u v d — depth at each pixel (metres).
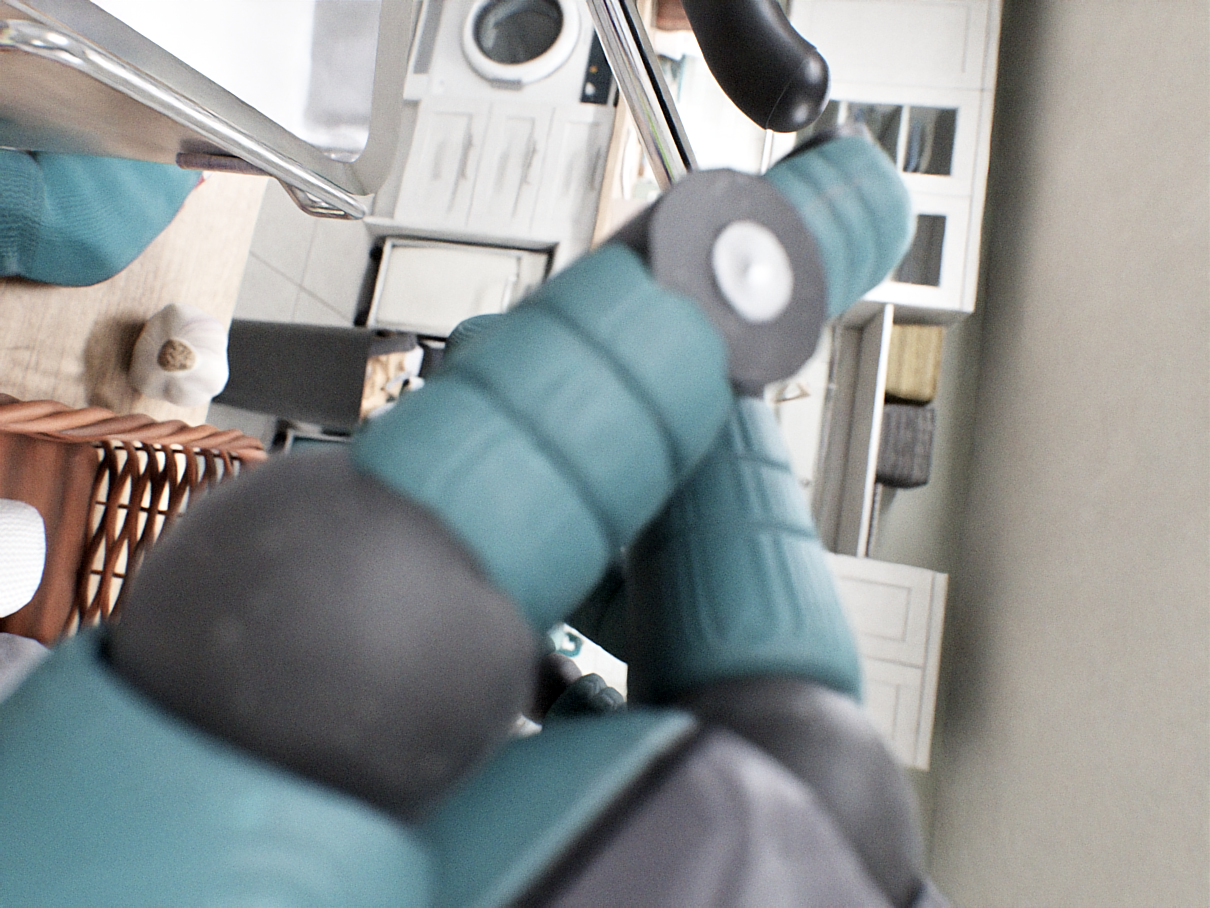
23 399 0.345
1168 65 1.638
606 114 2.174
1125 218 1.733
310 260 1.980
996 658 2.031
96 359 0.384
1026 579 1.935
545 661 0.103
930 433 2.189
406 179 2.238
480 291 2.211
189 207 0.435
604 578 0.096
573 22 2.236
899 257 0.056
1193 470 1.373
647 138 0.131
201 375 0.410
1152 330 1.564
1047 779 1.691
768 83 0.109
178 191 0.398
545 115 2.204
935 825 2.249
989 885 1.871
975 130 2.287
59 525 0.370
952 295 2.207
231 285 0.486
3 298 0.327
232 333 1.564
